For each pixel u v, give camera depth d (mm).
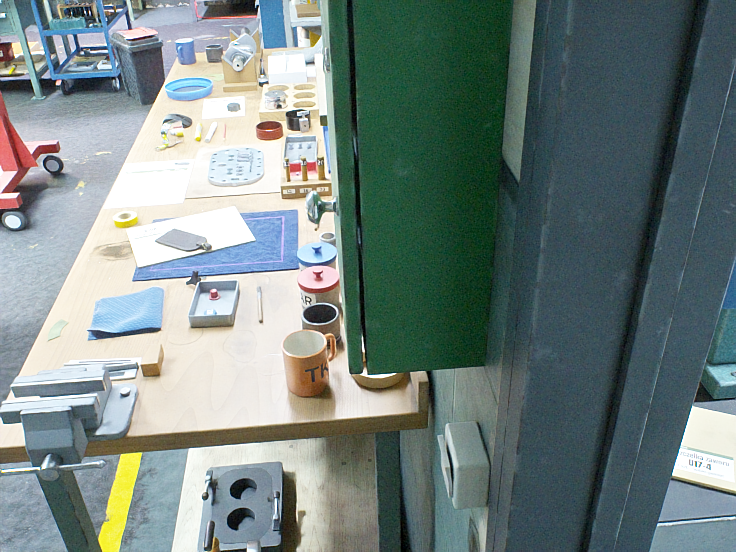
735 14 439
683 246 530
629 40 454
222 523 1832
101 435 1180
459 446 807
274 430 1213
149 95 5340
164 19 7710
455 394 988
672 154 491
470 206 669
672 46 459
